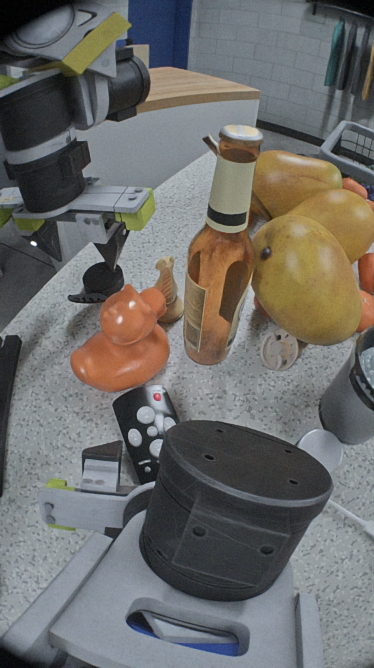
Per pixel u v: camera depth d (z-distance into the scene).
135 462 0.261
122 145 0.842
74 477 0.268
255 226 0.472
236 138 0.155
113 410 0.307
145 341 0.291
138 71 0.190
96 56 0.141
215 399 0.321
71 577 0.071
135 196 0.227
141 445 0.268
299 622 0.073
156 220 0.466
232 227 0.206
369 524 0.247
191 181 0.535
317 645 0.061
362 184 0.930
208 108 0.889
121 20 0.127
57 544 0.230
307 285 0.253
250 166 0.172
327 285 0.255
